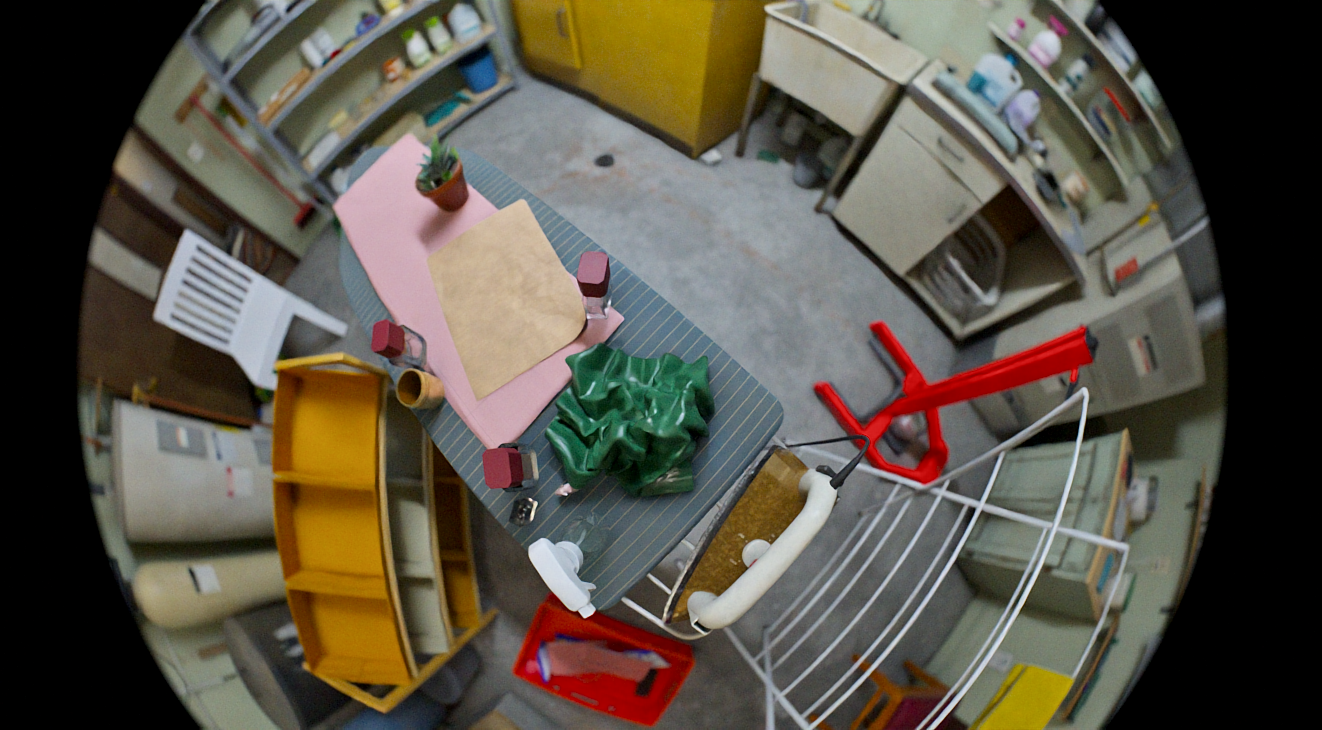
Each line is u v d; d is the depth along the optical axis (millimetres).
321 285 1489
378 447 710
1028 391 940
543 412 457
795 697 1031
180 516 325
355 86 1099
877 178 1096
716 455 444
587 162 1617
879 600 1133
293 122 910
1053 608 542
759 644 1112
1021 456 1031
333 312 1444
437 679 919
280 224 1251
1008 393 1055
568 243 514
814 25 1009
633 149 1638
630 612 1155
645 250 1490
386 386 744
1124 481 390
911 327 1419
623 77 1357
